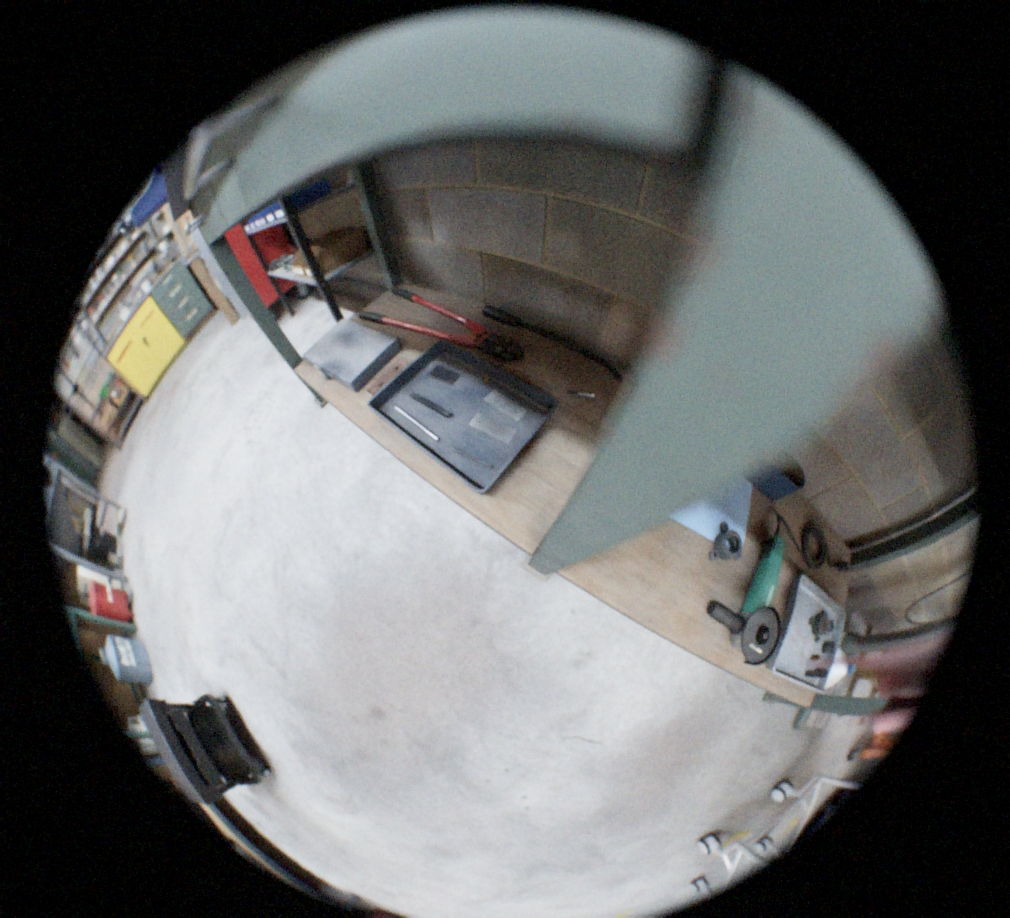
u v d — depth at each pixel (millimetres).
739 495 543
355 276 1070
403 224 668
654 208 331
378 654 599
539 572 683
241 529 717
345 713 512
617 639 620
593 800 403
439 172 449
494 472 568
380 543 722
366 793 385
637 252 436
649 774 429
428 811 380
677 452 87
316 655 578
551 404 607
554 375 677
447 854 276
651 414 83
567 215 443
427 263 791
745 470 71
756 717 451
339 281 1185
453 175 448
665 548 506
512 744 505
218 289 1021
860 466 341
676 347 59
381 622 635
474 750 495
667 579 481
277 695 498
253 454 841
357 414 636
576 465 579
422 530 739
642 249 424
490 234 584
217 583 625
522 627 640
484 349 691
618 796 402
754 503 538
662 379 69
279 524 733
